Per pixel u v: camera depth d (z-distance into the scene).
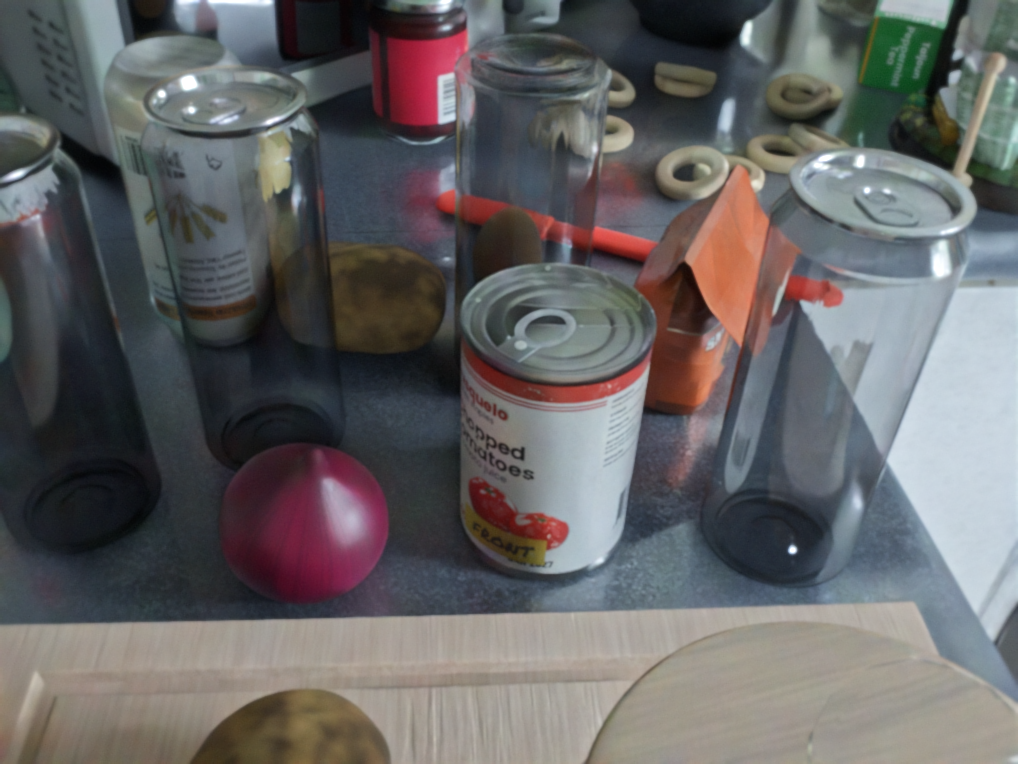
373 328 0.481
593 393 0.336
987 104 0.624
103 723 0.305
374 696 0.316
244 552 0.356
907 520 0.432
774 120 0.769
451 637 0.336
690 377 0.463
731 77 0.838
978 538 0.864
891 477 0.454
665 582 0.400
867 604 0.353
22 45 0.657
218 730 0.263
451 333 0.530
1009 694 0.363
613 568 0.405
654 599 0.393
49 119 0.683
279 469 0.360
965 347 0.714
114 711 0.308
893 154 0.331
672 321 0.443
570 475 0.360
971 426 0.769
